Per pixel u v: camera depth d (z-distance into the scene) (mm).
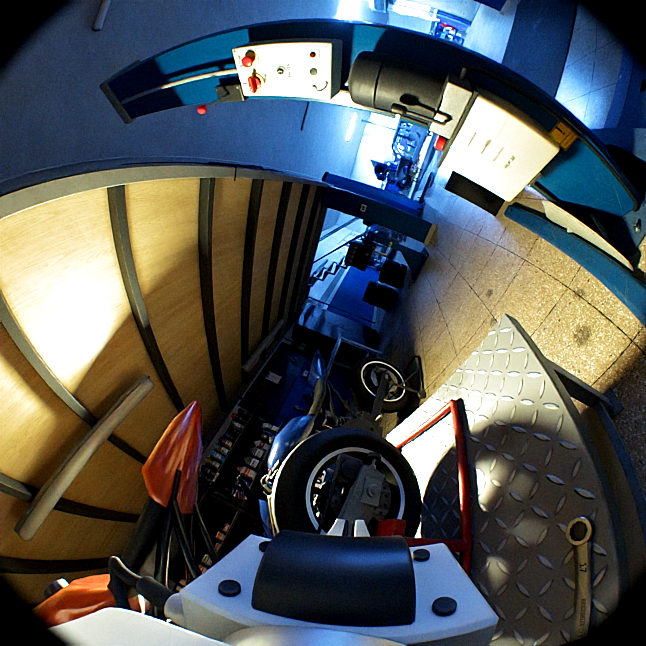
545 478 121
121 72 357
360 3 2207
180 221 1024
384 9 2429
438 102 298
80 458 516
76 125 689
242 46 288
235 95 507
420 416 490
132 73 342
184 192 944
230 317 2130
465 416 325
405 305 3258
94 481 691
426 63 282
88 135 882
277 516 229
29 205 206
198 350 1738
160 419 1400
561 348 522
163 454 214
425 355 1869
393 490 297
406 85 293
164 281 1096
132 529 1006
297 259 3587
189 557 126
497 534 130
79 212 444
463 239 1793
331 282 6986
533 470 142
